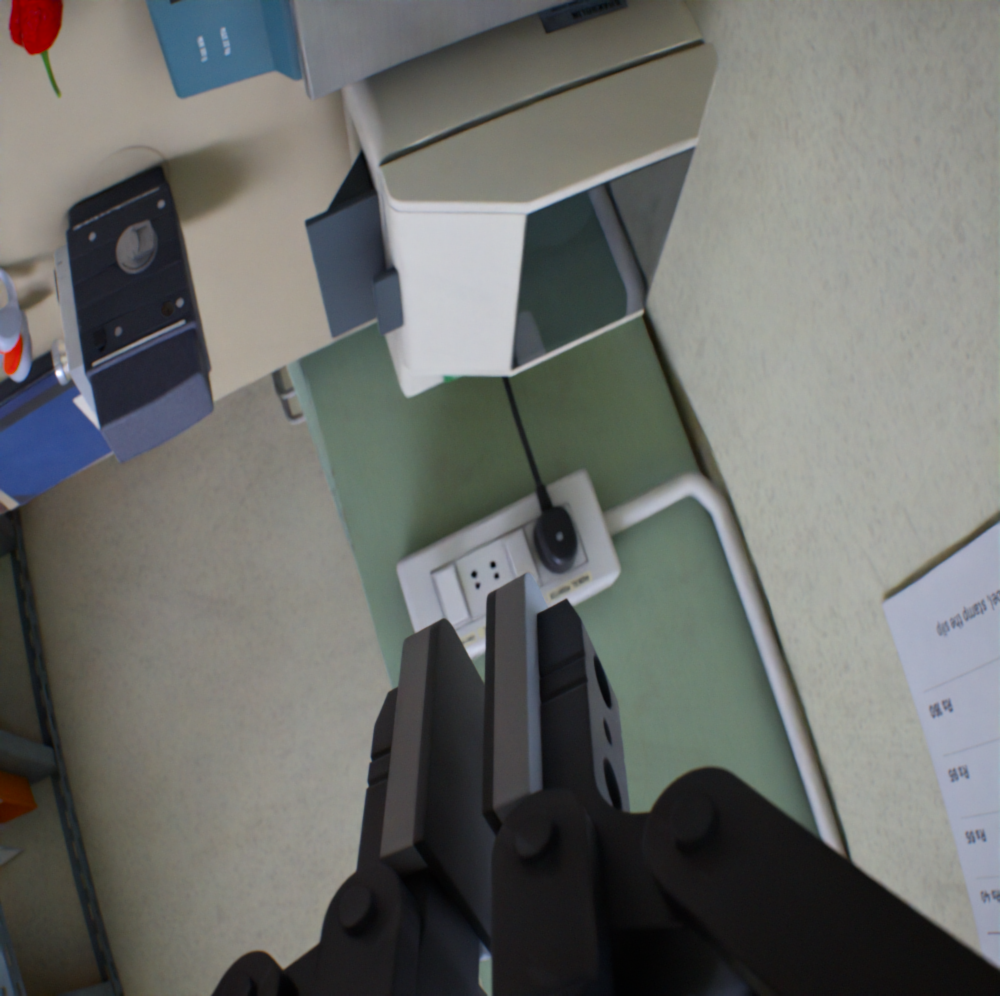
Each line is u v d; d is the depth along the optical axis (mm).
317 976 97
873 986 63
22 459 714
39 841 1514
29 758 1391
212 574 1667
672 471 881
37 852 1508
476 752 131
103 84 478
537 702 115
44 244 555
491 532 813
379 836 115
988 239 405
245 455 1729
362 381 892
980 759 516
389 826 109
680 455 886
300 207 670
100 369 513
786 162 587
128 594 1648
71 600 1639
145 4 449
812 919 70
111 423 508
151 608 1644
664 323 899
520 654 118
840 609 687
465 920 112
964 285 437
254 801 1564
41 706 1569
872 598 631
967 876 555
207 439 1734
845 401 601
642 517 847
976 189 402
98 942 1463
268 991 98
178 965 1476
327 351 899
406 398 890
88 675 1604
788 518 742
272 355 824
